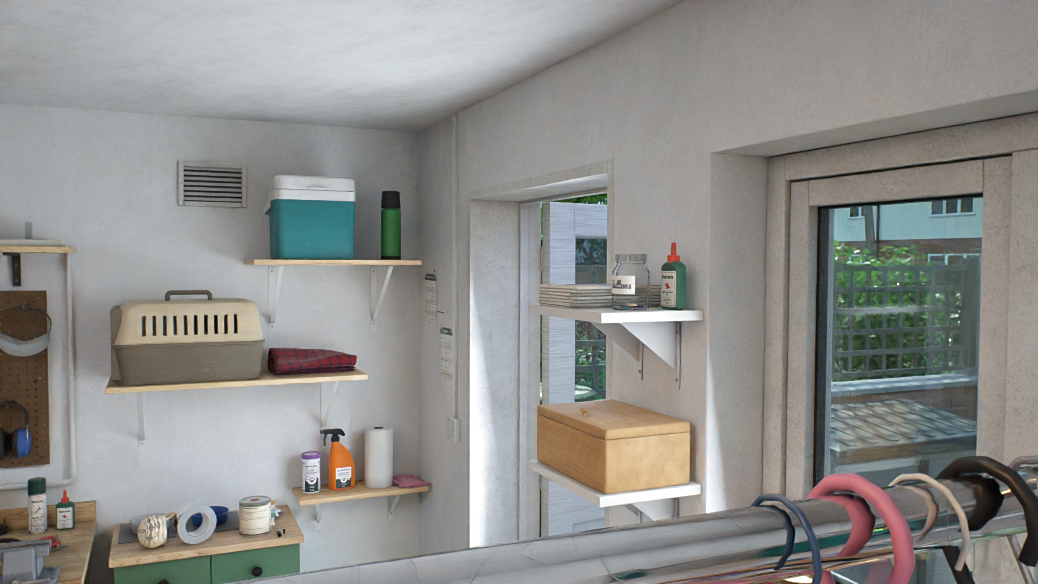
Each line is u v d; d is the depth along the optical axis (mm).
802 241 1593
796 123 1391
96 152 2923
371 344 3353
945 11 1126
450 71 2310
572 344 2974
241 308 2842
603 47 1986
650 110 1801
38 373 2855
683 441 1639
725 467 1655
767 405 1674
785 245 1628
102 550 2982
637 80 1848
